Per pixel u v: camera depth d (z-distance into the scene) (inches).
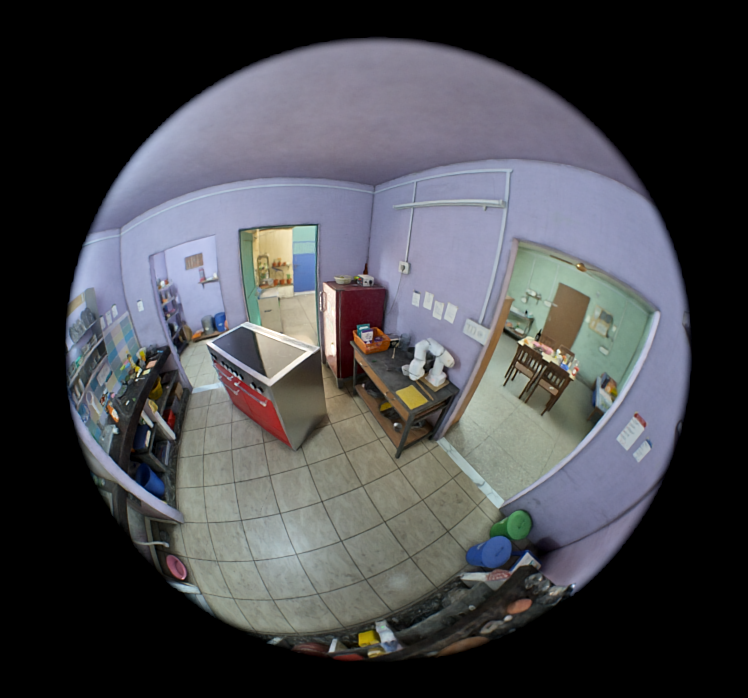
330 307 82.81
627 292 55.65
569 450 62.03
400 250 72.62
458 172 37.86
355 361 85.79
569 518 20.00
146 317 44.18
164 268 81.05
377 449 71.34
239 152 23.43
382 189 70.38
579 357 121.74
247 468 53.47
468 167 34.72
